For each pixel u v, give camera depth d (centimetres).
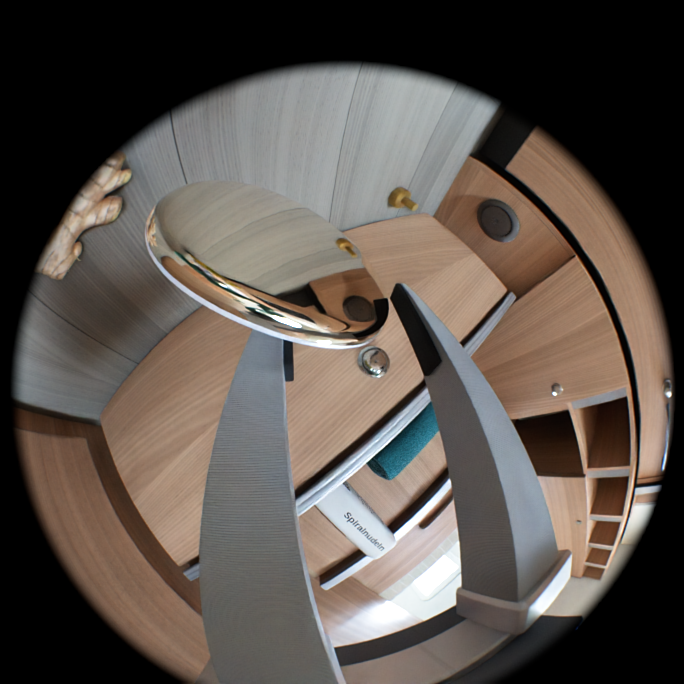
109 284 8.0
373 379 21.1
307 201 16.8
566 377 27.7
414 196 24.3
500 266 29.9
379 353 21.3
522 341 34.9
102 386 13.7
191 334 19.3
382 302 5.9
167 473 16.0
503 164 12.4
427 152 14.0
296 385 19.9
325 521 42.5
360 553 42.1
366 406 20.5
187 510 15.6
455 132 9.1
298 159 10.6
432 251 27.1
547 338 28.4
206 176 7.4
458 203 26.2
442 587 110.7
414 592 125.1
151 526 13.9
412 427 30.7
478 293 26.7
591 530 25.5
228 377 19.1
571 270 15.5
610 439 23.0
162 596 7.7
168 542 14.0
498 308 26.4
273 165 10.1
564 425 50.4
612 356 14.2
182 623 6.4
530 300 27.6
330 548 41.1
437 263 26.5
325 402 20.0
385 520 44.2
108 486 12.5
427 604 102.5
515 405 46.5
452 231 33.0
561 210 9.4
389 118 7.3
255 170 9.7
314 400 19.9
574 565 28.7
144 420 16.6
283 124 5.8
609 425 25.6
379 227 26.6
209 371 18.9
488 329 24.7
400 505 45.5
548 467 45.8
